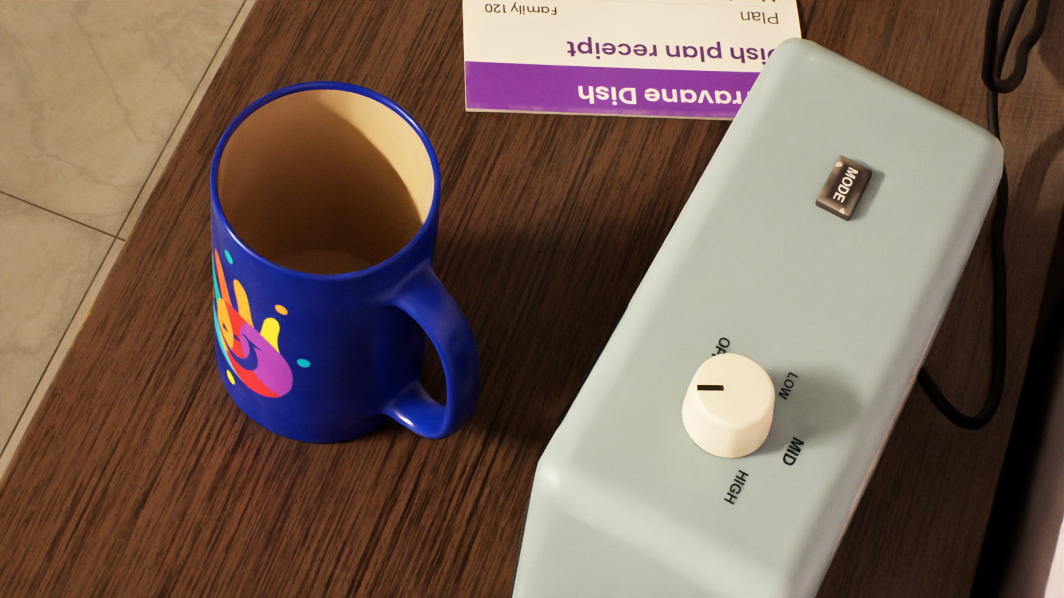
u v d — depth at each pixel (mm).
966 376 875
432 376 850
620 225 897
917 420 861
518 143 914
